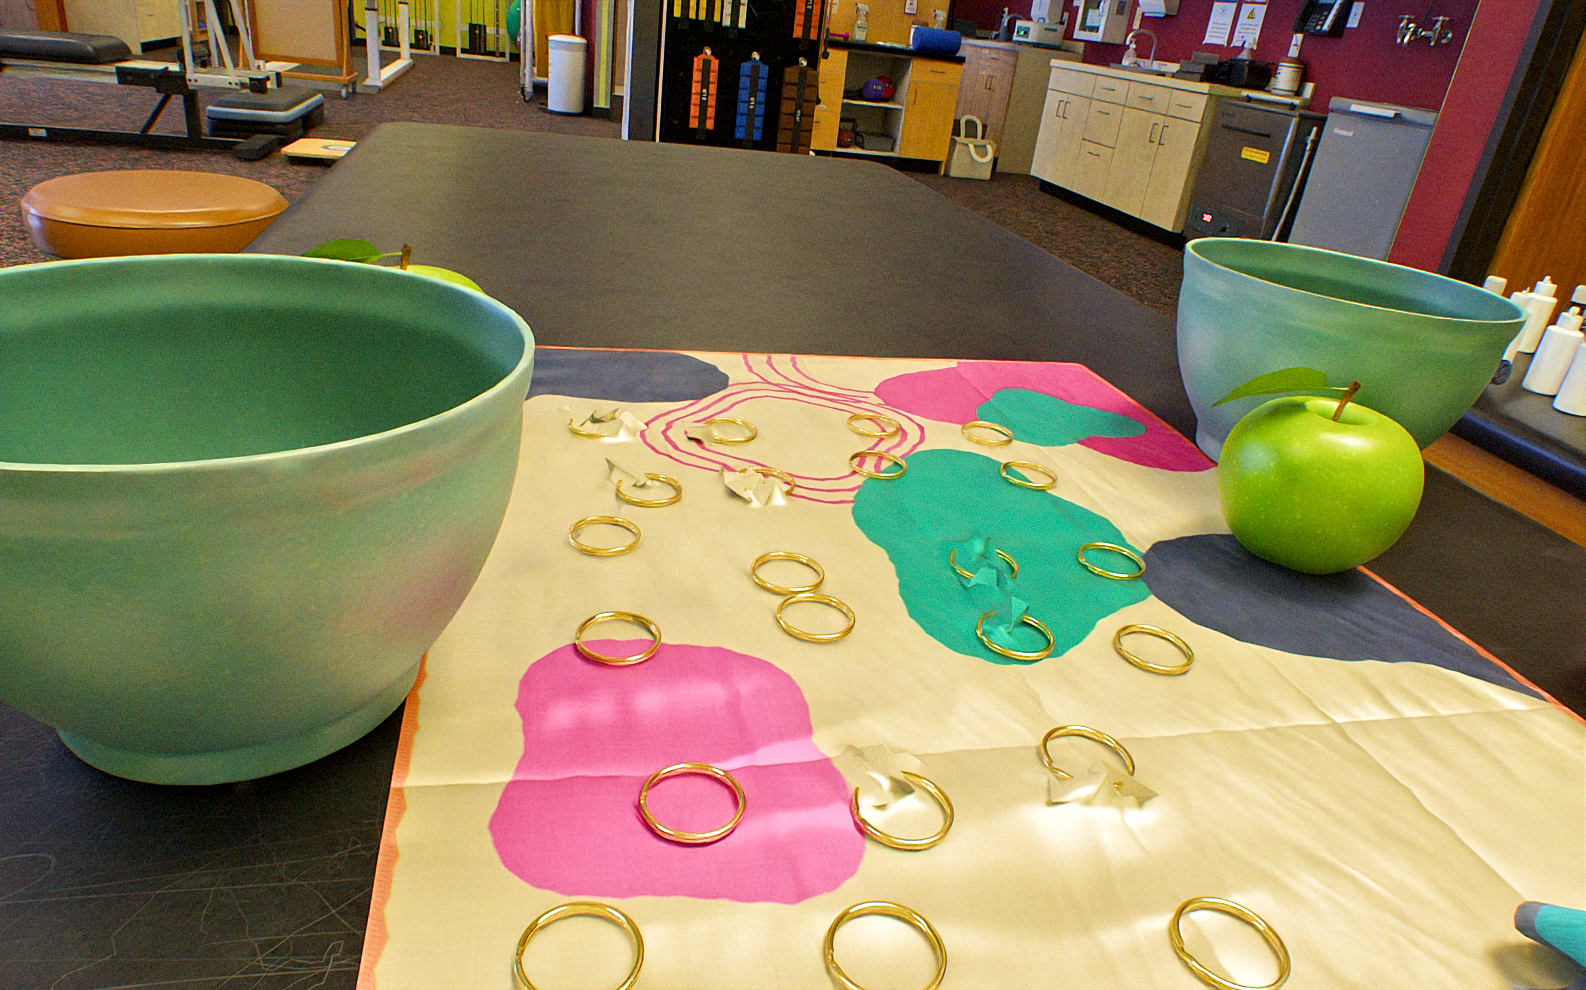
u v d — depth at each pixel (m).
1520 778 0.315
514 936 0.222
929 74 6.727
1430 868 0.274
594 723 0.291
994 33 8.796
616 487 0.423
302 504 0.198
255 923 0.218
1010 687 0.330
